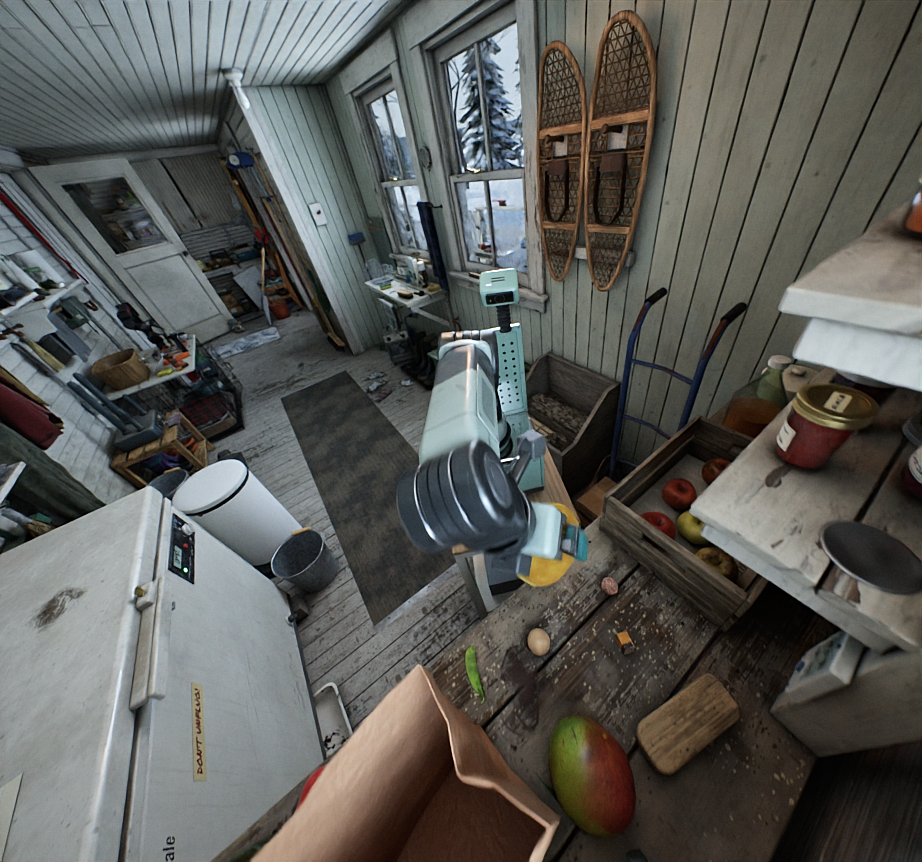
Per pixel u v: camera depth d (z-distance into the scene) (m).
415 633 1.467
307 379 3.475
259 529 1.644
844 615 0.344
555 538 0.324
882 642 0.326
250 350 4.336
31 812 0.496
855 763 0.458
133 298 4.083
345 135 2.740
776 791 0.449
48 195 3.394
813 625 0.580
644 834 0.437
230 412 2.802
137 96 2.259
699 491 0.803
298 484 2.294
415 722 0.355
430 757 0.430
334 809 0.294
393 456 2.369
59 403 1.972
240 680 0.939
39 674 0.649
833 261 0.273
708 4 0.811
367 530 1.918
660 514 0.704
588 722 0.442
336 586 1.688
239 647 1.017
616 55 0.973
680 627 0.606
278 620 1.342
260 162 2.883
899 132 0.686
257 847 0.412
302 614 1.565
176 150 4.518
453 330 2.880
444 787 0.492
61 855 0.458
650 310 1.318
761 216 0.920
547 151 1.323
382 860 0.401
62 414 1.939
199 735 0.721
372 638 1.477
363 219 3.194
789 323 0.984
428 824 0.470
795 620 0.589
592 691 0.555
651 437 1.638
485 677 0.591
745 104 0.842
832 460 0.450
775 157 0.844
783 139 0.819
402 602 1.576
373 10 1.554
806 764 0.463
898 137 0.690
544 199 1.392
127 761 0.561
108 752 0.545
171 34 1.501
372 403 2.938
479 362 0.391
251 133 2.620
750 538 0.386
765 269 0.968
